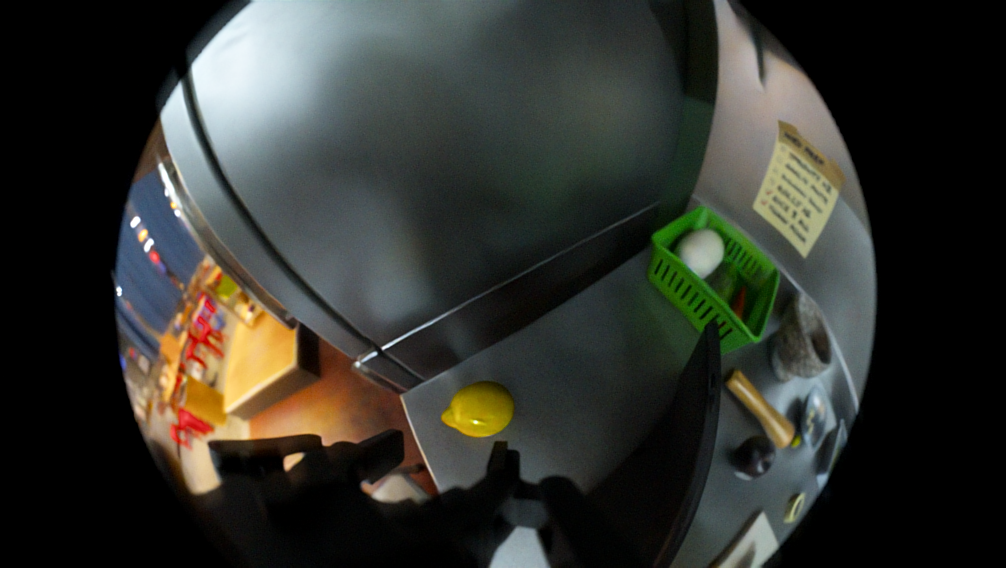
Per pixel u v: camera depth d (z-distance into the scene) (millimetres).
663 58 152
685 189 365
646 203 405
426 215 208
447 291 296
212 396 863
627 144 262
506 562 127
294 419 1043
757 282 241
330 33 51
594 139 233
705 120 222
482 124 169
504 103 161
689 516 56
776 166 129
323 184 135
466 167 193
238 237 108
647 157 303
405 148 154
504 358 291
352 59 78
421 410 260
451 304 317
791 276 174
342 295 213
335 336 244
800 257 142
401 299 263
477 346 439
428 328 327
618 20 101
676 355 244
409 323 299
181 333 1676
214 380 1252
